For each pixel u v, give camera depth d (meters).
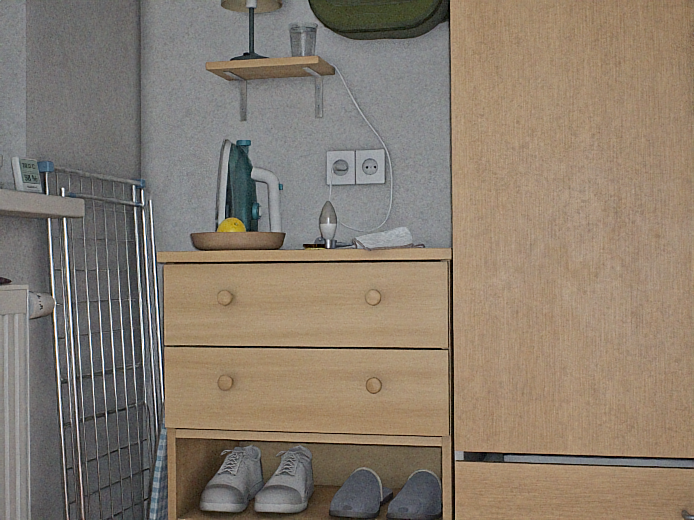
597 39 1.753
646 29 1.734
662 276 1.727
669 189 1.725
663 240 1.726
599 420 1.749
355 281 2.017
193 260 2.083
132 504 2.384
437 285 1.979
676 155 1.722
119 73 2.473
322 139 2.477
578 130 1.760
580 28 1.760
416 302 1.988
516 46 1.785
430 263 1.982
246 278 2.069
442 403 1.975
